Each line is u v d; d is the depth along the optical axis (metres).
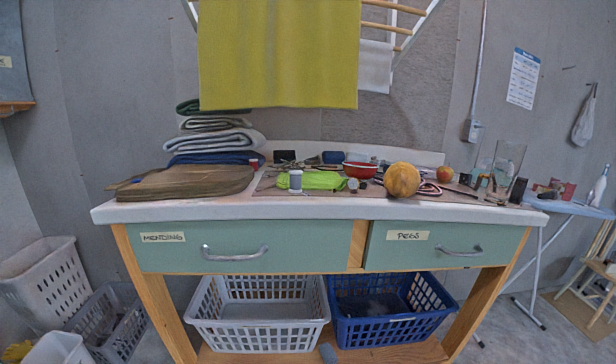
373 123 0.854
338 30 0.376
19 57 0.477
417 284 1.047
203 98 0.436
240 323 0.699
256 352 0.846
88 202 0.924
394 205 0.415
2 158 0.676
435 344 0.879
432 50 0.693
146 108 0.754
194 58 0.682
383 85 0.611
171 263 0.465
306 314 1.057
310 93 0.447
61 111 0.688
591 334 0.973
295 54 0.402
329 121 0.846
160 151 0.852
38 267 0.712
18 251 0.816
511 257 0.521
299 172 0.420
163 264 0.465
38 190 0.849
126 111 0.746
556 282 1.501
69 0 0.456
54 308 0.805
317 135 0.873
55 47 0.542
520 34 0.610
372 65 0.583
